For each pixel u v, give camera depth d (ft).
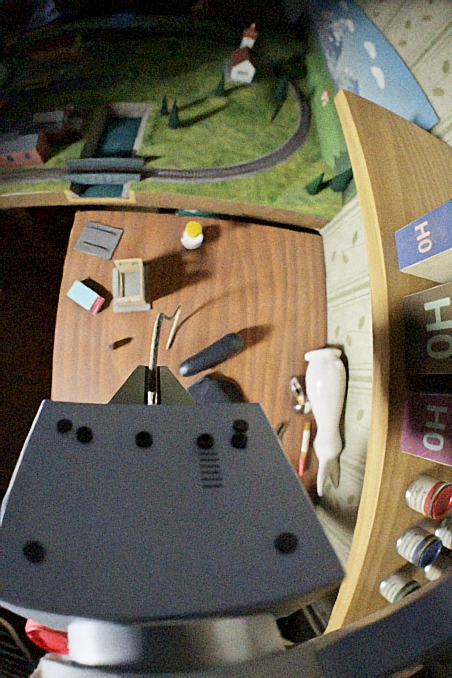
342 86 1.628
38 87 1.637
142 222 1.876
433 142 0.790
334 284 1.993
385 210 0.645
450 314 0.464
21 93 1.618
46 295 3.916
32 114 1.625
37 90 1.655
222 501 0.233
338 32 1.467
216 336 1.879
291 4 2.342
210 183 1.839
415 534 0.511
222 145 1.906
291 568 0.172
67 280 1.723
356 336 1.696
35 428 0.264
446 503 0.470
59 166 1.636
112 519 0.194
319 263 2.110
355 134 0.684
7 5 2.035
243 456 0.291
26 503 0.179
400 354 0.594
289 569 0.171
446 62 0.662
